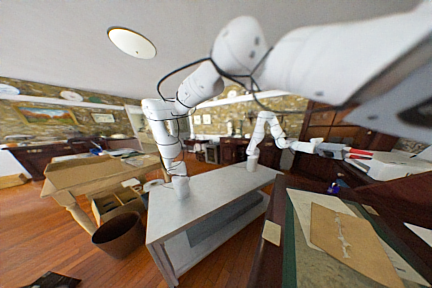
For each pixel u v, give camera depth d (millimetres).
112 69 1495
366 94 90
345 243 281
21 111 1784
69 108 2172
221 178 887
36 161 1749
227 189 731
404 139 872
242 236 842
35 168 1757
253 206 994
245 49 127
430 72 67
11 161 1796
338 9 770
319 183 584
